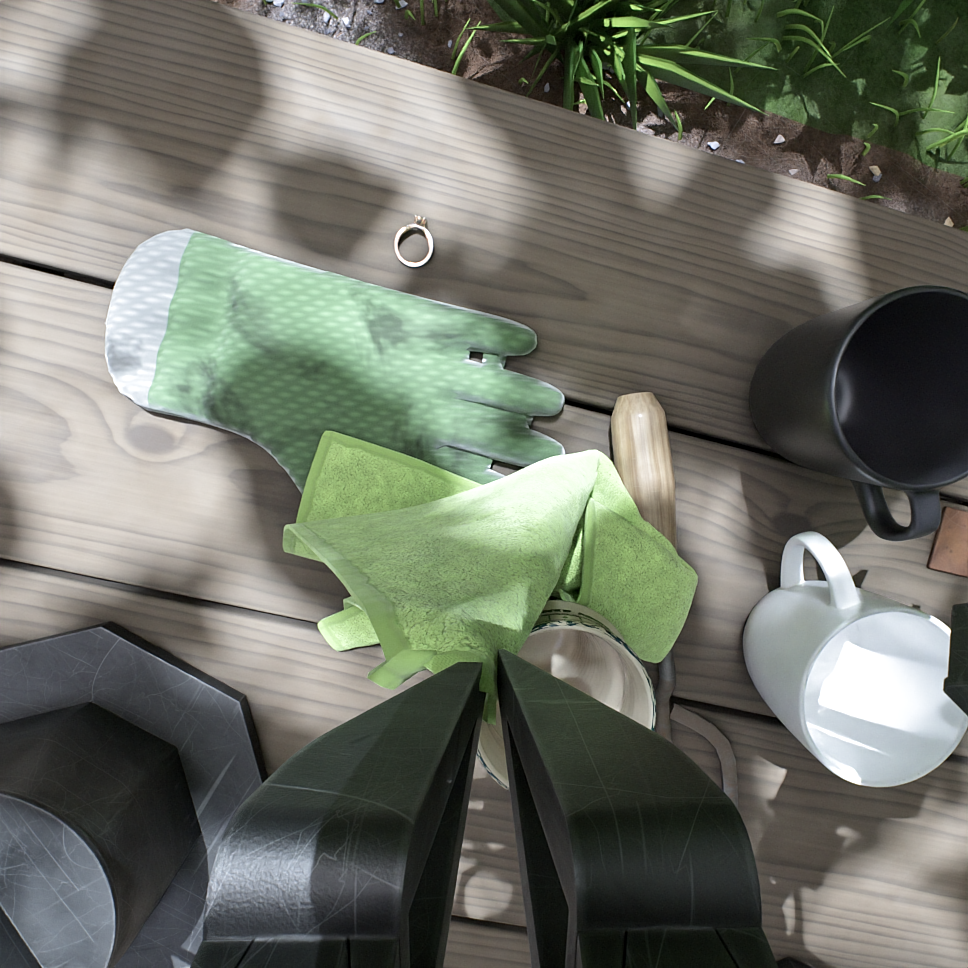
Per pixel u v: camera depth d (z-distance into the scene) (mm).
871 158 1158
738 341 360
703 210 352
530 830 102
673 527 335
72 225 322
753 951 60
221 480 339
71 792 278
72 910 267
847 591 300
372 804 67
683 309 356
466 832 368
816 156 1148
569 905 65
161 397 316
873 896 397
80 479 332
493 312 346
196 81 322
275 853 61
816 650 289
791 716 301
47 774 278
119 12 316
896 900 398
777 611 336
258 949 59
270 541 344
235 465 339
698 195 351
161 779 318
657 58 960
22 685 327
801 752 384
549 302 348
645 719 258
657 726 367
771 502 370
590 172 345
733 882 63
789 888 391
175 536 339
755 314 360
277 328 320
